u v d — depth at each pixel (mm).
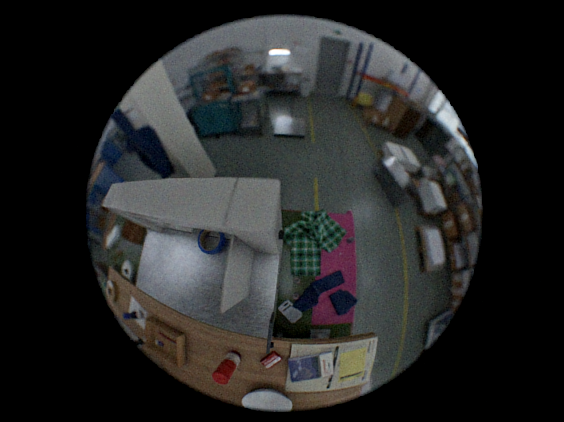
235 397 189
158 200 195
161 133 782
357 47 1844
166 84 596
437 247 1205
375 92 3095
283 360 284
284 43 2142
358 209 1707
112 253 585
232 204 190
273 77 3294
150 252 383
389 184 1693
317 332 486
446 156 2194
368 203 1748
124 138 1919
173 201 194
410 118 2027
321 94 3639
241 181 207
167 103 713
